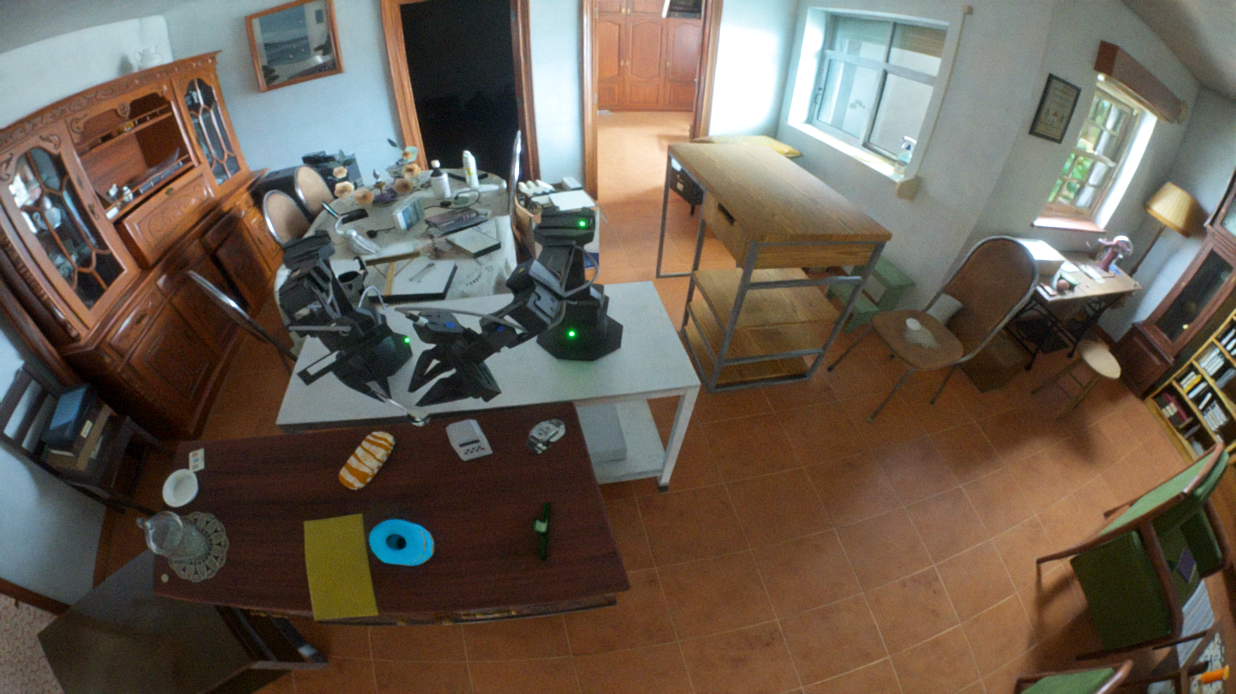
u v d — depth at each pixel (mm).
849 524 1488
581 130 2864
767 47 2469
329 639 1053
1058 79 984
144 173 1645
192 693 482
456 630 1162
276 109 2187
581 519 754
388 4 1820
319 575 613
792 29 2350
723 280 1932
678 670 1074
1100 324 2350
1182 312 1554
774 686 999
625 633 1189
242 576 578
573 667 1082
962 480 1594
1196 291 1428
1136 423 1708
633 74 5741
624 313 1248
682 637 1174
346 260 1586
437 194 1963
